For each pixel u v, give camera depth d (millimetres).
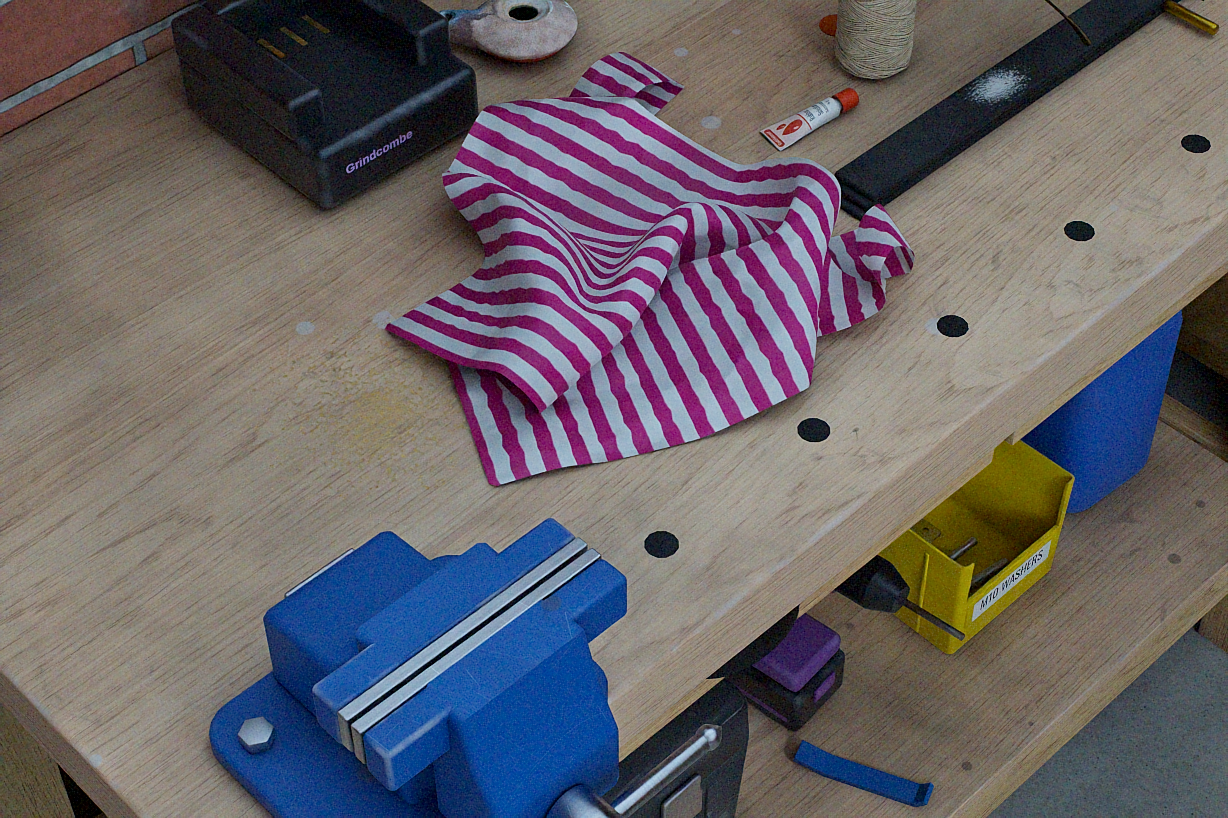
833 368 1256
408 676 951
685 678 1143
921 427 1223
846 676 1887
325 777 1046
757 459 1207
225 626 1129
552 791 979
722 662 1165
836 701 1869
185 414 1234
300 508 1185
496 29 1439
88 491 1194
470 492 1192
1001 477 1952
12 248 1333
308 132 1330
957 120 1388
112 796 1071
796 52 1463
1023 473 1926
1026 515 1952
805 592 1193
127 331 1282
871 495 1190
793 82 1441
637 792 995
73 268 1320
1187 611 1990
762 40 1473
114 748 1076
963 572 1812
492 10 1450
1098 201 1355
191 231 1343
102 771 1068
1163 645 1993
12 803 1616
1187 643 2217
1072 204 1353
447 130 1384
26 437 1223
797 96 1430
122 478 1201
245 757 1055
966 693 1873
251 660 1113
